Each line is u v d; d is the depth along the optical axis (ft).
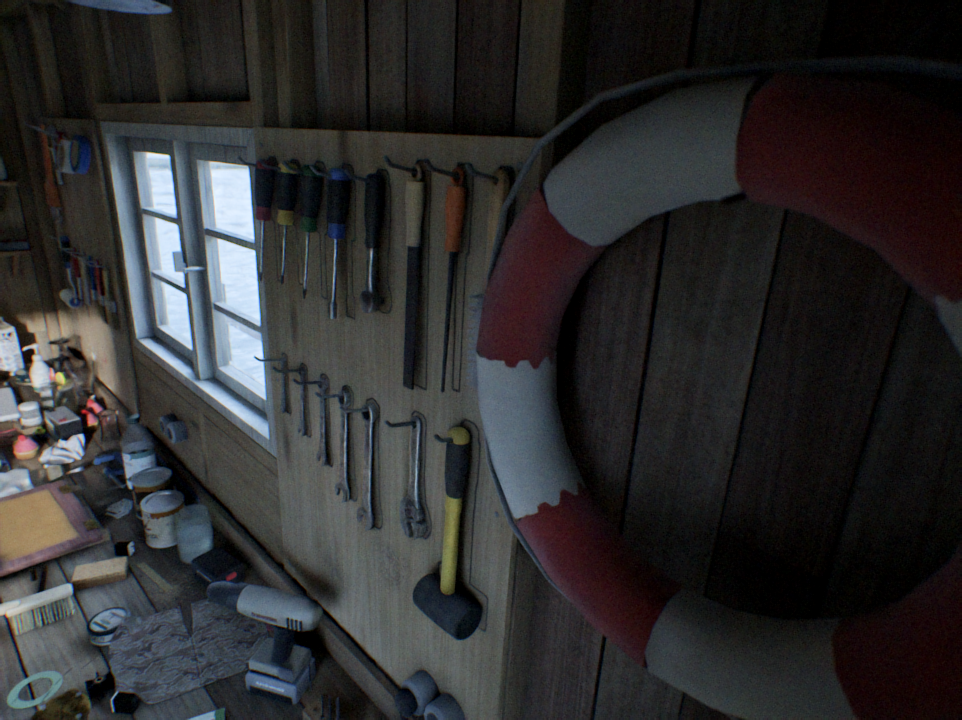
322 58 3.355
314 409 3.826
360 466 3.553
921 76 1.527
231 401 5.180
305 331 3.703
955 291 1.205
